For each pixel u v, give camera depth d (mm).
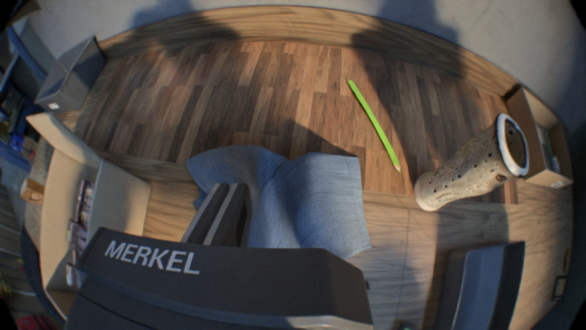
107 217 206
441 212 288
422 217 288
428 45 342
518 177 114
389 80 368
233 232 88
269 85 367
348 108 348
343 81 367
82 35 325
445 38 313
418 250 272
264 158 290
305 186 242
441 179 229
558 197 261
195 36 416
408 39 347
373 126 337
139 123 355
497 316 196
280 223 282
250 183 160
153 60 415
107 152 339
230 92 365
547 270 196
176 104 363
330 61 383
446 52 339
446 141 326
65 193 246
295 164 272
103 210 200
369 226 288
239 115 349
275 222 286
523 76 272
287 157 323
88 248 51
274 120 343
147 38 404
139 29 369
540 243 234
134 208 260
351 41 395
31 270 231
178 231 291
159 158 329
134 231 256
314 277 51
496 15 190
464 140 327
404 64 384
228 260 56
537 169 242
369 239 279
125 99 380
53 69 355
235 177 132
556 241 217
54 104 334
